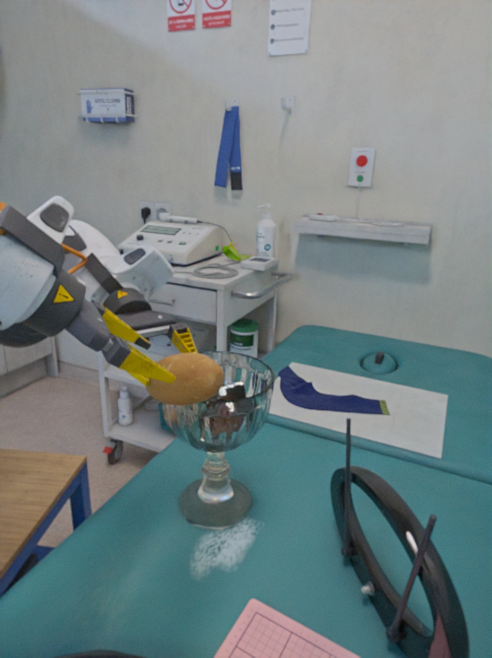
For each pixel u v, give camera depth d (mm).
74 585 627
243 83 1696
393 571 663
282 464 886
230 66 1699
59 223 417
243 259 1674
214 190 1872
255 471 863
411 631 524
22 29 2038
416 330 1692
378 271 1687
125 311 596
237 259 1678
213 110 1775
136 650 548
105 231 2173
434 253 1589
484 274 1543
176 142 1881
